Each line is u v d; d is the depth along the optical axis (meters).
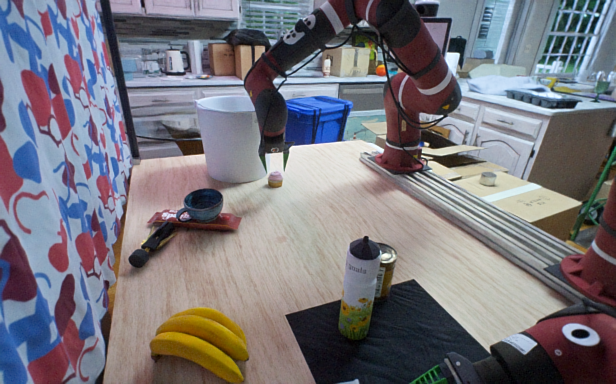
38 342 0.392
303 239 0.970
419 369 0.608
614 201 0.683
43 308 0.395
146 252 0.833
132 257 0.814
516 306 0.761
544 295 0.797
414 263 0.889
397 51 0.887
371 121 3.609
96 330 0.587
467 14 4.279
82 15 0.877
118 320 0.682
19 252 0.359
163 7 2.701
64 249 0.486
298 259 0.885
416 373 0.600
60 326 0.467
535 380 0.431
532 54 5.045
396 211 1.144
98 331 0.600
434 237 1.006
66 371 0.438
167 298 0.742
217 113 1.155
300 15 3.407
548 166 2.485
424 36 0.867
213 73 3.131
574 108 2.315
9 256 0.346
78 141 0.691
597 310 0.446
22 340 0.371
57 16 0.680
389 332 0.680
